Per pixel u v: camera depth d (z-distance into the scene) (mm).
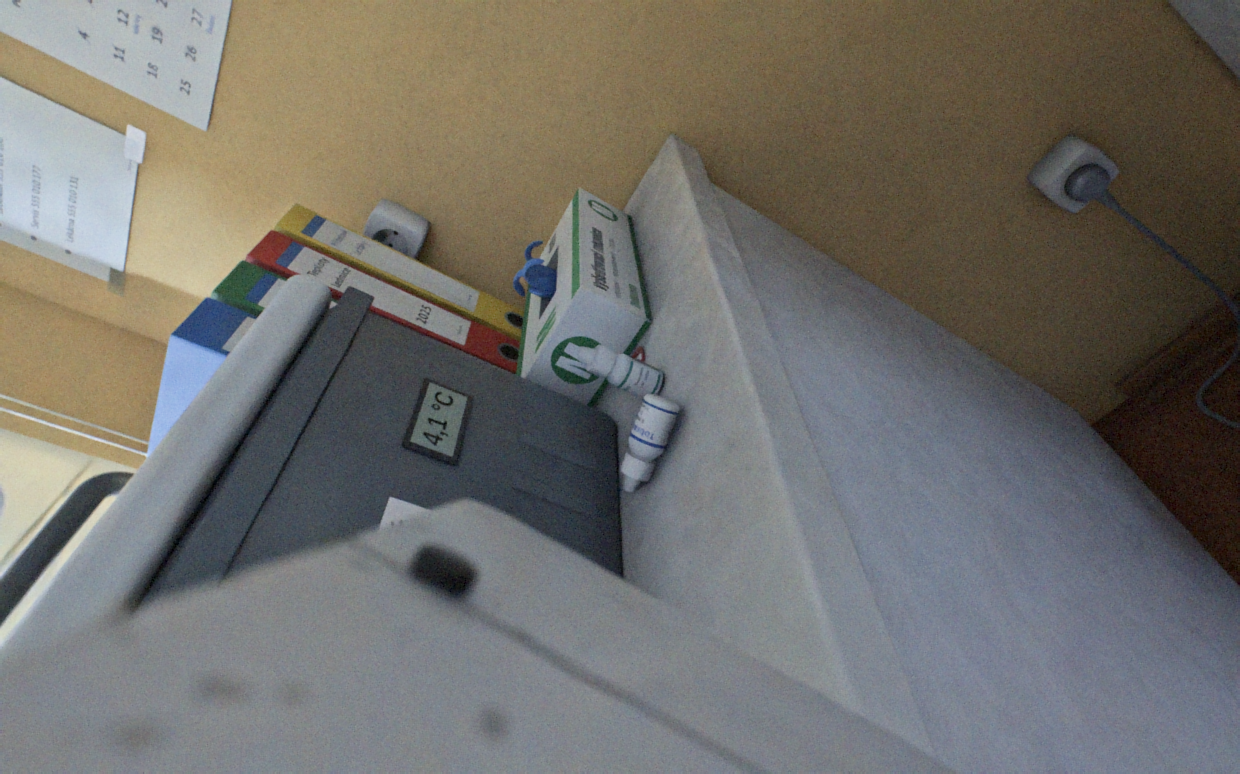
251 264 577
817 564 249
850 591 248
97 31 636
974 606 342
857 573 260
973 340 917
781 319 509
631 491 392
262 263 589
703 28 656
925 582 332
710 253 459
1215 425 883
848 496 354
